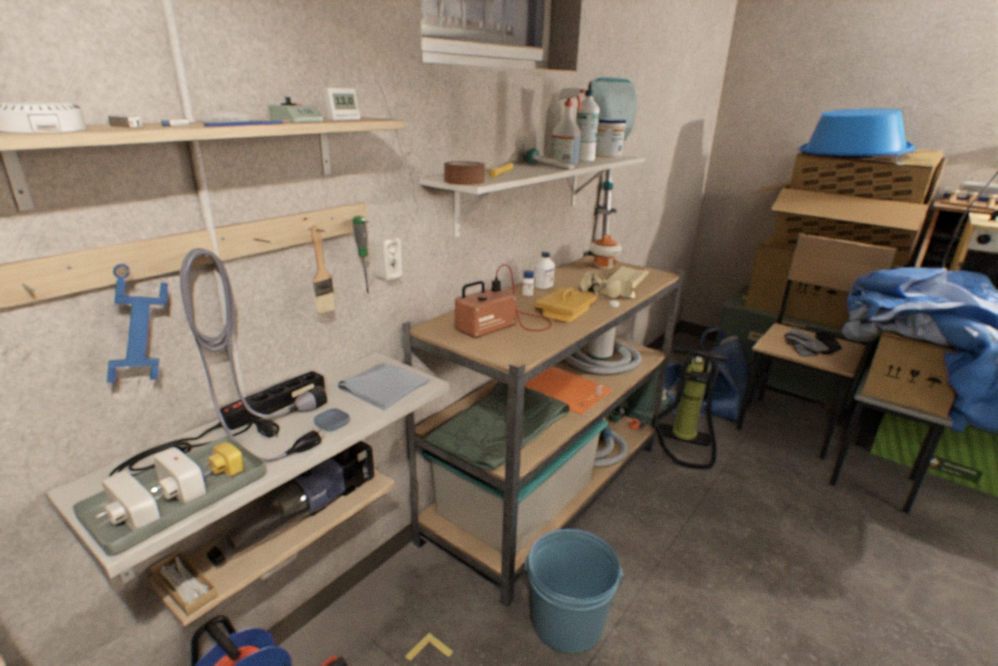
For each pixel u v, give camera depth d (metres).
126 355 1.085
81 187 0.993
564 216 2.306
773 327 2.866
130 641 1.307
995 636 1.786
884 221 2.568
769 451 2.670
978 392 1.970
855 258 2.601
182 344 1.211
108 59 0.972
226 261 1.237
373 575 1.939
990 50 2.568
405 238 1.640
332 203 1.411
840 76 2.937
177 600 1.214
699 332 3.858
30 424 1.031
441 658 1.668
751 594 1.910
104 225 1.036
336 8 1.276
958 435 2.431
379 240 1.538
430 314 1.820
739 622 1.808
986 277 2.220
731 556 2.063
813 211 2.732
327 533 1.724
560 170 1.835
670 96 2.784
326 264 1.447
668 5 2.508
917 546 2.134
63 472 1.096
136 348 1.093
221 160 1.169
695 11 2.741
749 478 2.480
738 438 2.762
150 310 1.140
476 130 1.751
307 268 1.406
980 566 2.051
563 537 1.820
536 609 1.696
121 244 1.055
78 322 1.046
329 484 1.471
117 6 0.962
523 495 1.743
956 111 2.704
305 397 1.337
